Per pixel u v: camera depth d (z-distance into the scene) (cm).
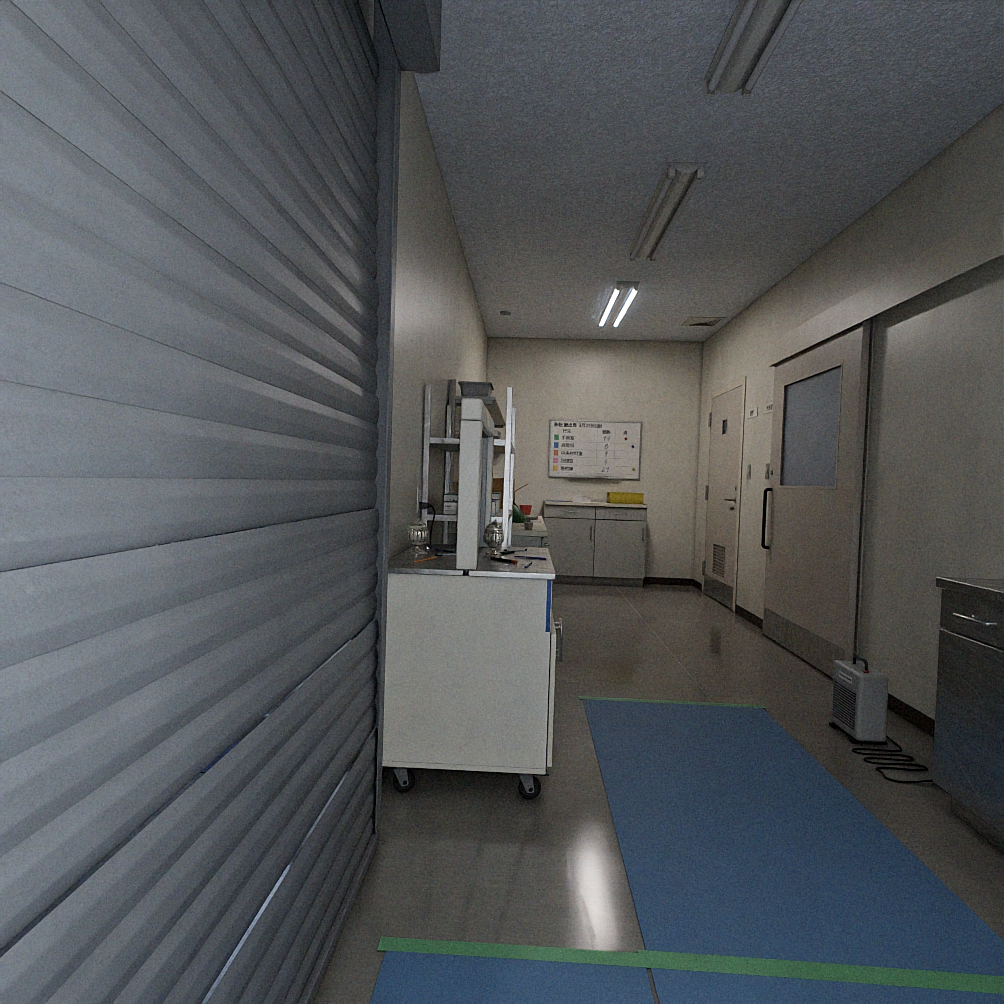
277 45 115.7
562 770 247.2
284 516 121.6
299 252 126.6
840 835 207.5
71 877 65.9
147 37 76.5
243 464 102.9
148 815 79.3
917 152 307.4
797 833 207.6
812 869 188.3
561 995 139.0
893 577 331.2
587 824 208.8
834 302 406.7
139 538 76.5
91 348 66.7
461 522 215.1
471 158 325.2
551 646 215.6
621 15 223.8
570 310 603.4
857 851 198.7
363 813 181.4
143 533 77.1
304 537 129.5
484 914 164.2
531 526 406.4
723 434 624.5
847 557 365.9
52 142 62.3
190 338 86.0
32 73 59.3
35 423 59.6
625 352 718.2
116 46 70.7
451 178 347.4
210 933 94.9
